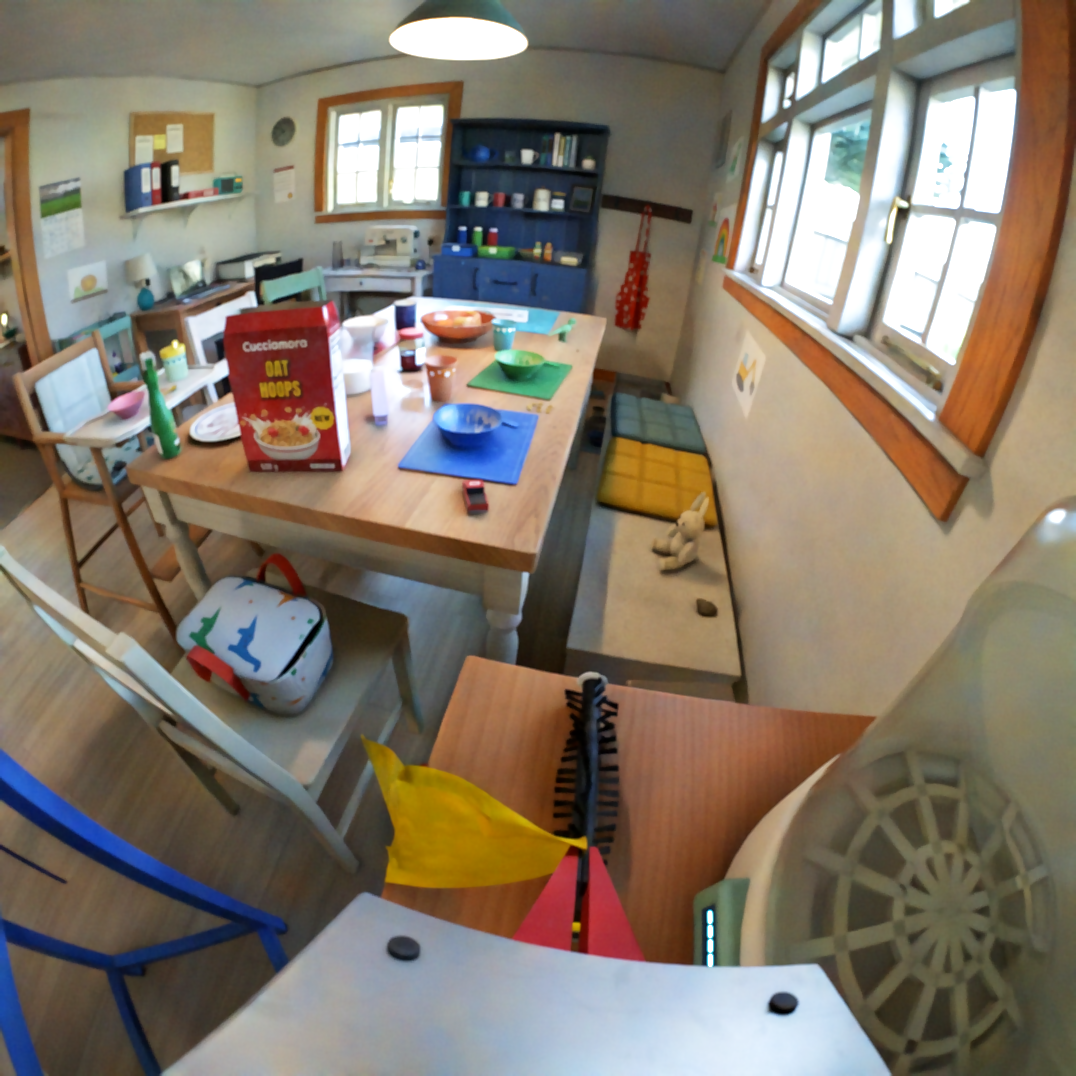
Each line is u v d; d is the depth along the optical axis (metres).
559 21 1.592
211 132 2.069
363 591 1.583
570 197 2.593
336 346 0.694
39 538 1.494
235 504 0.741
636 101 2.185
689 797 0.272
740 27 1.278
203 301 2.213
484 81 2.219
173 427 0.771
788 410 1.019
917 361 0.563
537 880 0.225
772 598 0.954
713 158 2.294
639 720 0.319
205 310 2.291
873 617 0.564
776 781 0.280
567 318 1.851
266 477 0.766
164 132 1.697
